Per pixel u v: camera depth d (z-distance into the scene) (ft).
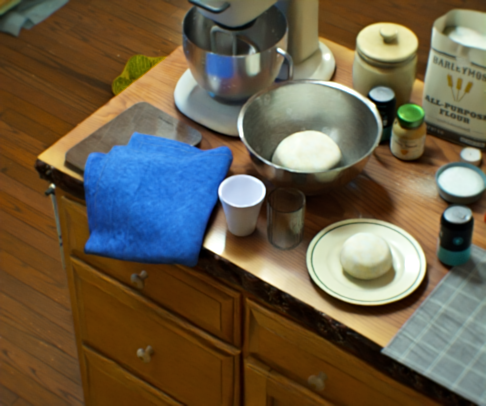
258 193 7.318
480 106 7.672
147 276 7.825
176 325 7.999
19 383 10.424
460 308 6.976
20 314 10.965
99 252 7.525
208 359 7.967
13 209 11.905
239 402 8.114
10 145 12.561
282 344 7.352
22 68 13.455
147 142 7.825
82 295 8.509
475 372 6.654
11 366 10.552
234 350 7.783
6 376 10.476
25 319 10.924
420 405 6.893
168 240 7.289
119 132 7.961
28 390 10.372
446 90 7.730
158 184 7.523
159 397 8.709
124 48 13.709
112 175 7.515
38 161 7.875
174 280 7.673
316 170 7.502
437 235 7.390
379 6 14.275
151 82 8.418
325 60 8.408
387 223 7.378
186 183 7.490
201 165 7.559
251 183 7.330
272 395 7.747
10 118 12.861
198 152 7.771
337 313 6.955
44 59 13.569
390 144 7.969
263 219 7.484
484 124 7.756
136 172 7.534
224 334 7.697
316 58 8.415
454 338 6.821
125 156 7.651
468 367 6.678
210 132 8.052
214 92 7.887
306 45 8.350
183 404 8.620
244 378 7.964
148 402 8.808
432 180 7.730
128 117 8.067
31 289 11.175
